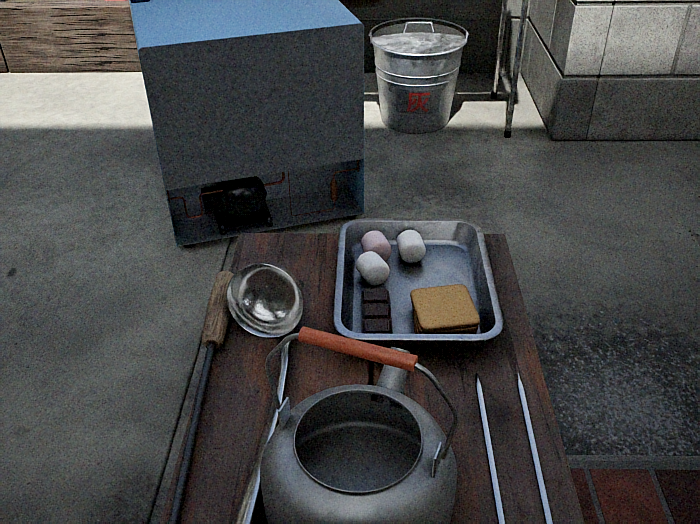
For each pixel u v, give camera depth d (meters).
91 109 2.300
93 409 1.245
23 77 2.538
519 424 0.603
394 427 0.595
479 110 2.253
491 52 2.468
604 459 1.138
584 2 1.829
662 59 1.911
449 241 0.817
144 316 1.449
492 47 2.458
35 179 1.925
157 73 1.376
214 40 1.372
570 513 0.532
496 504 0.537
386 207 1.782
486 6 2.374
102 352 1.363
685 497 1.070
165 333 1.406
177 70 1.384
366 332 0.676
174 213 1.721
